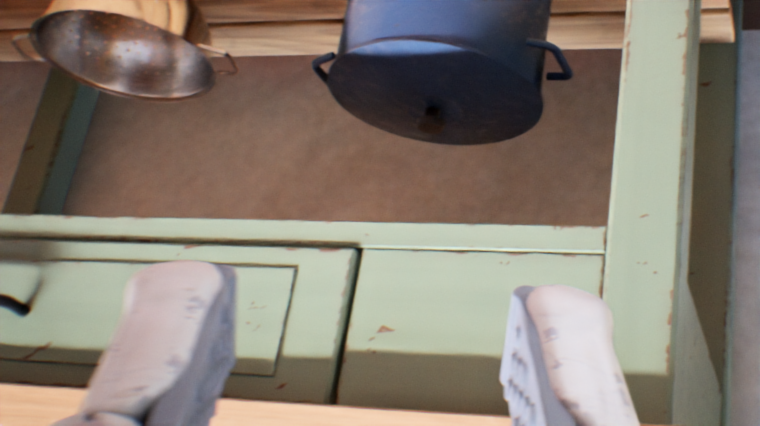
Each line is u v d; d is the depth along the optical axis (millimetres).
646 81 1013
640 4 1053
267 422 909
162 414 127
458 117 1383
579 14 1557
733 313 1442
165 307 144
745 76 1630
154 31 1641
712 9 1514
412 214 1644
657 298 917
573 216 1587
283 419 908
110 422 123
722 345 1373
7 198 1717
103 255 1054
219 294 150
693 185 1479
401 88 1340
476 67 1294
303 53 1727
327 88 1782
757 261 1498
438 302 964
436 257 984
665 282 922
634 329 909
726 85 1537
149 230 1063
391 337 959
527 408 142
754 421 1402
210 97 1825
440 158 1678
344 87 1371
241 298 997
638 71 1020
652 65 1020
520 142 1661
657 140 983
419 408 924
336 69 1344
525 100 1352
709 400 1208
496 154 1660
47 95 1795
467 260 976
